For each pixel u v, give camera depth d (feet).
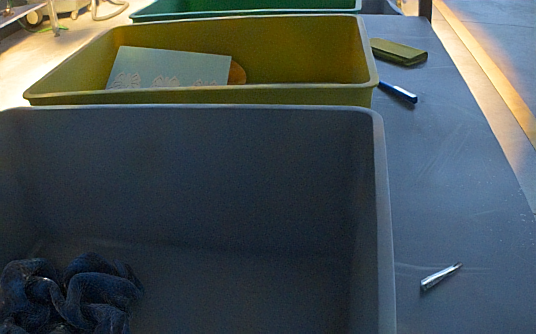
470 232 1.676
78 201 1.680
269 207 1.541
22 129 1.583
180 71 1.964
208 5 3.458
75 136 1.552
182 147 1.497
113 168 1.582
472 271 1.501
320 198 1.493
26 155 1.632
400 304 1.416
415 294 1.445
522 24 8.156
